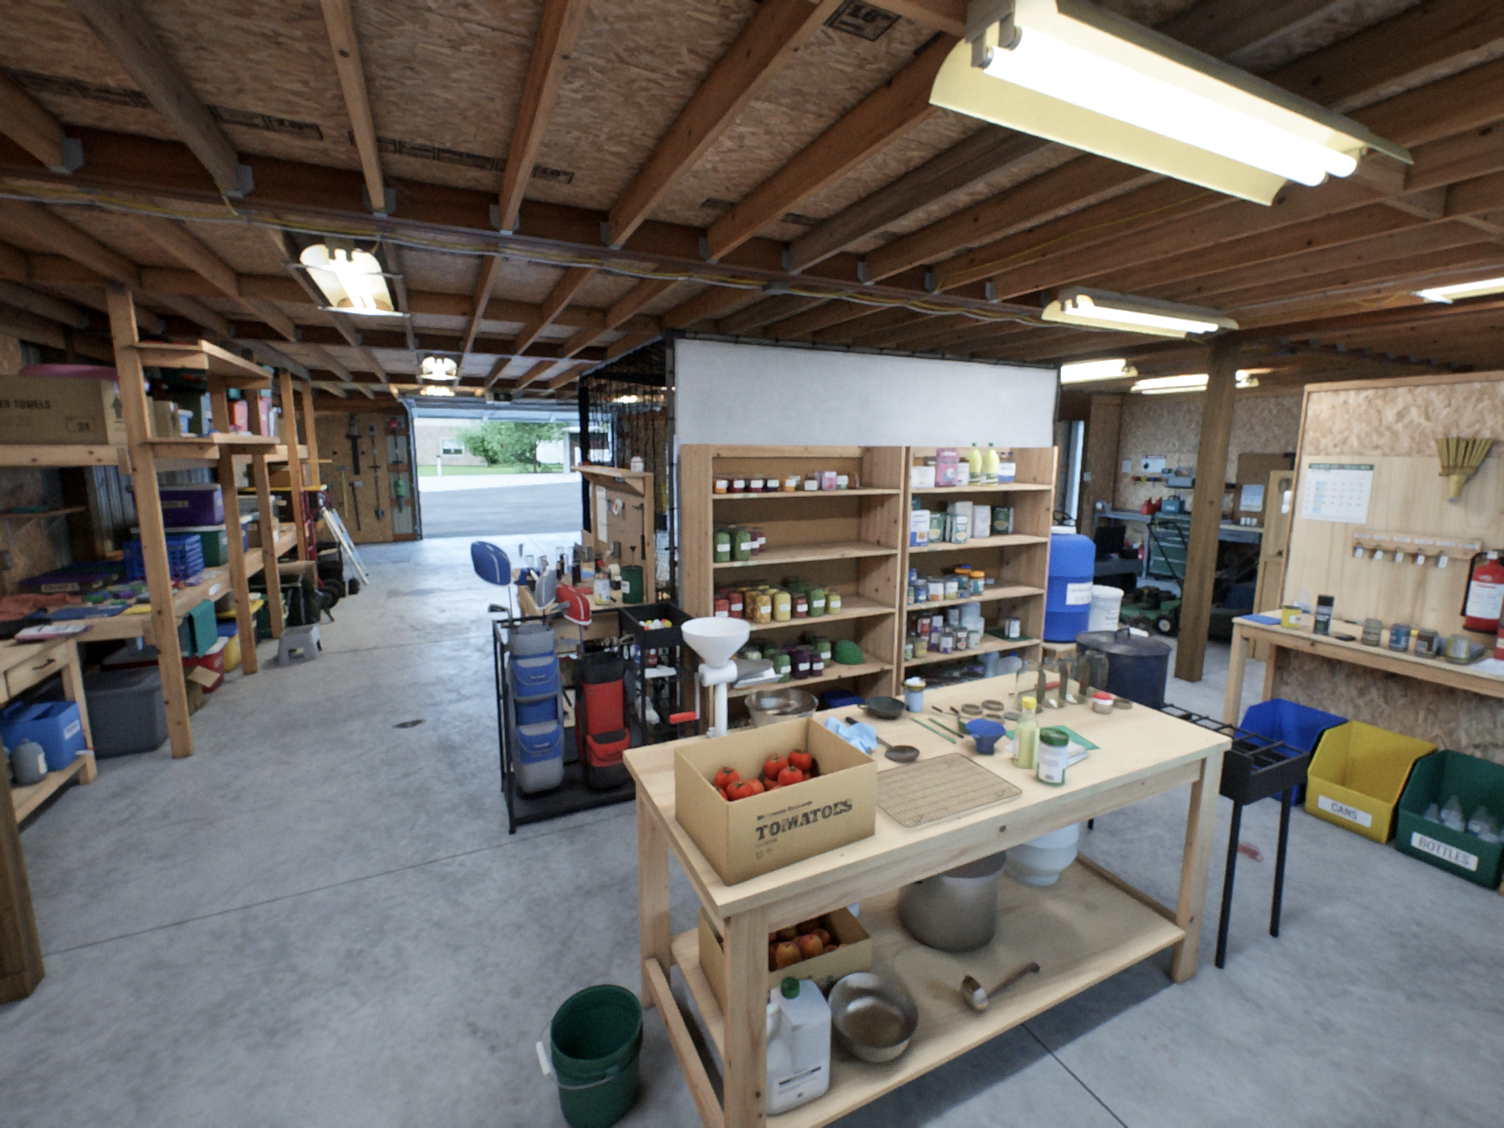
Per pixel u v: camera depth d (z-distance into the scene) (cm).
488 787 344.9
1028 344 549.7
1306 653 361.8
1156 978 223.1
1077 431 957.3
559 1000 212.5
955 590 408.2
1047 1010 210.0
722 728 205.8
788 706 224.6
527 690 303.6
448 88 177.5
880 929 217.4
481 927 244.5
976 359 450.0
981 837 168.1
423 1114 176.0
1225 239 257.0
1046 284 331.6
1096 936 214.9
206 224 288.8
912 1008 176.6
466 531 1377.4
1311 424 353.2
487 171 231.0
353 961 228.0
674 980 220.8
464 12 146.4
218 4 144.3
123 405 343.1
